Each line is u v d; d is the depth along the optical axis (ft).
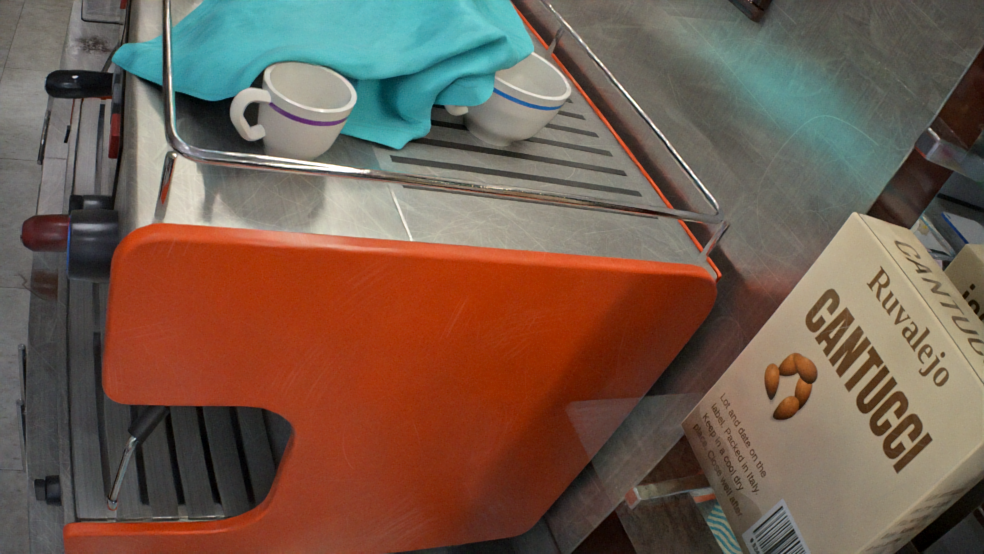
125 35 1.915
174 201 1.435
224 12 1.725
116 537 1.925
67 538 1.850
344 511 2.240
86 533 1.871
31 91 8.207
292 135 1.583
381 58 1.789
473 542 2.992
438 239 1.713
